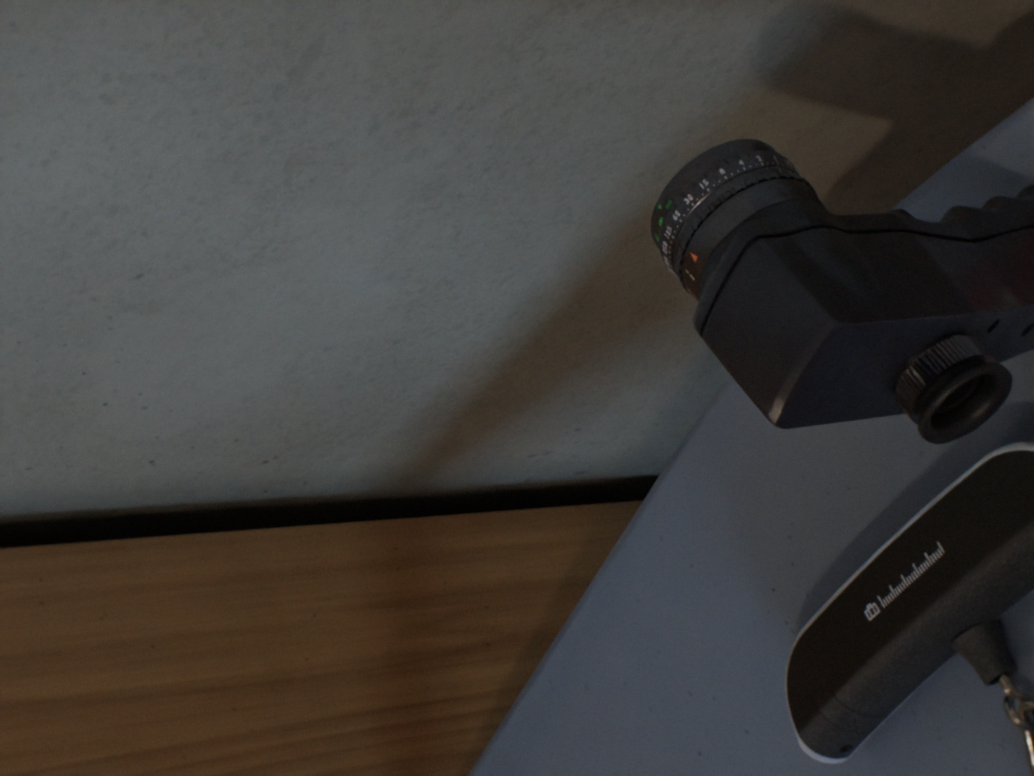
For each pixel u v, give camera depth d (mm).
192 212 617
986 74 696
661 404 985
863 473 562
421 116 599
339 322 746
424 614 954
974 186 520
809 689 547
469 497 1051
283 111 570
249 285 686
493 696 953
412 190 649
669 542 647
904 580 512
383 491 991
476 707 943
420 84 578
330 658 906
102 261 632
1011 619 512
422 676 933
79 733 809
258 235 648
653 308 837
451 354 819
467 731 932
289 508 971
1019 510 475
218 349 736
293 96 563
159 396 766
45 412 747
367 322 754
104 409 763
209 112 557
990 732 519
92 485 848
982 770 522
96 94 529
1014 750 512
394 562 959
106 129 549
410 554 968
